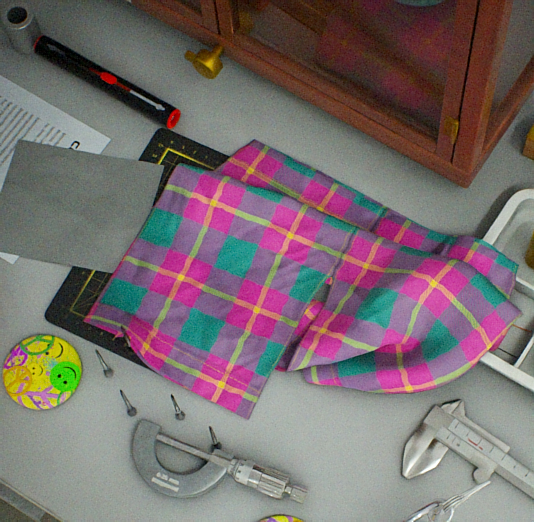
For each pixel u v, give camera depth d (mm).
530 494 879
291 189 959
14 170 970
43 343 916
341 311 912
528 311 927
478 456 887
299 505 882
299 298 926
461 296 893
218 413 904
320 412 904
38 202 960
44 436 899
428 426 896
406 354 913
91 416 904
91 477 889
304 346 899
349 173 969
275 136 980
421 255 913
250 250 934
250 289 929
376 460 892
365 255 931
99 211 956
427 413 904
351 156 974
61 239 950
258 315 924
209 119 985
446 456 893
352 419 903
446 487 886
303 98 960
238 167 966
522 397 908
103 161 972
